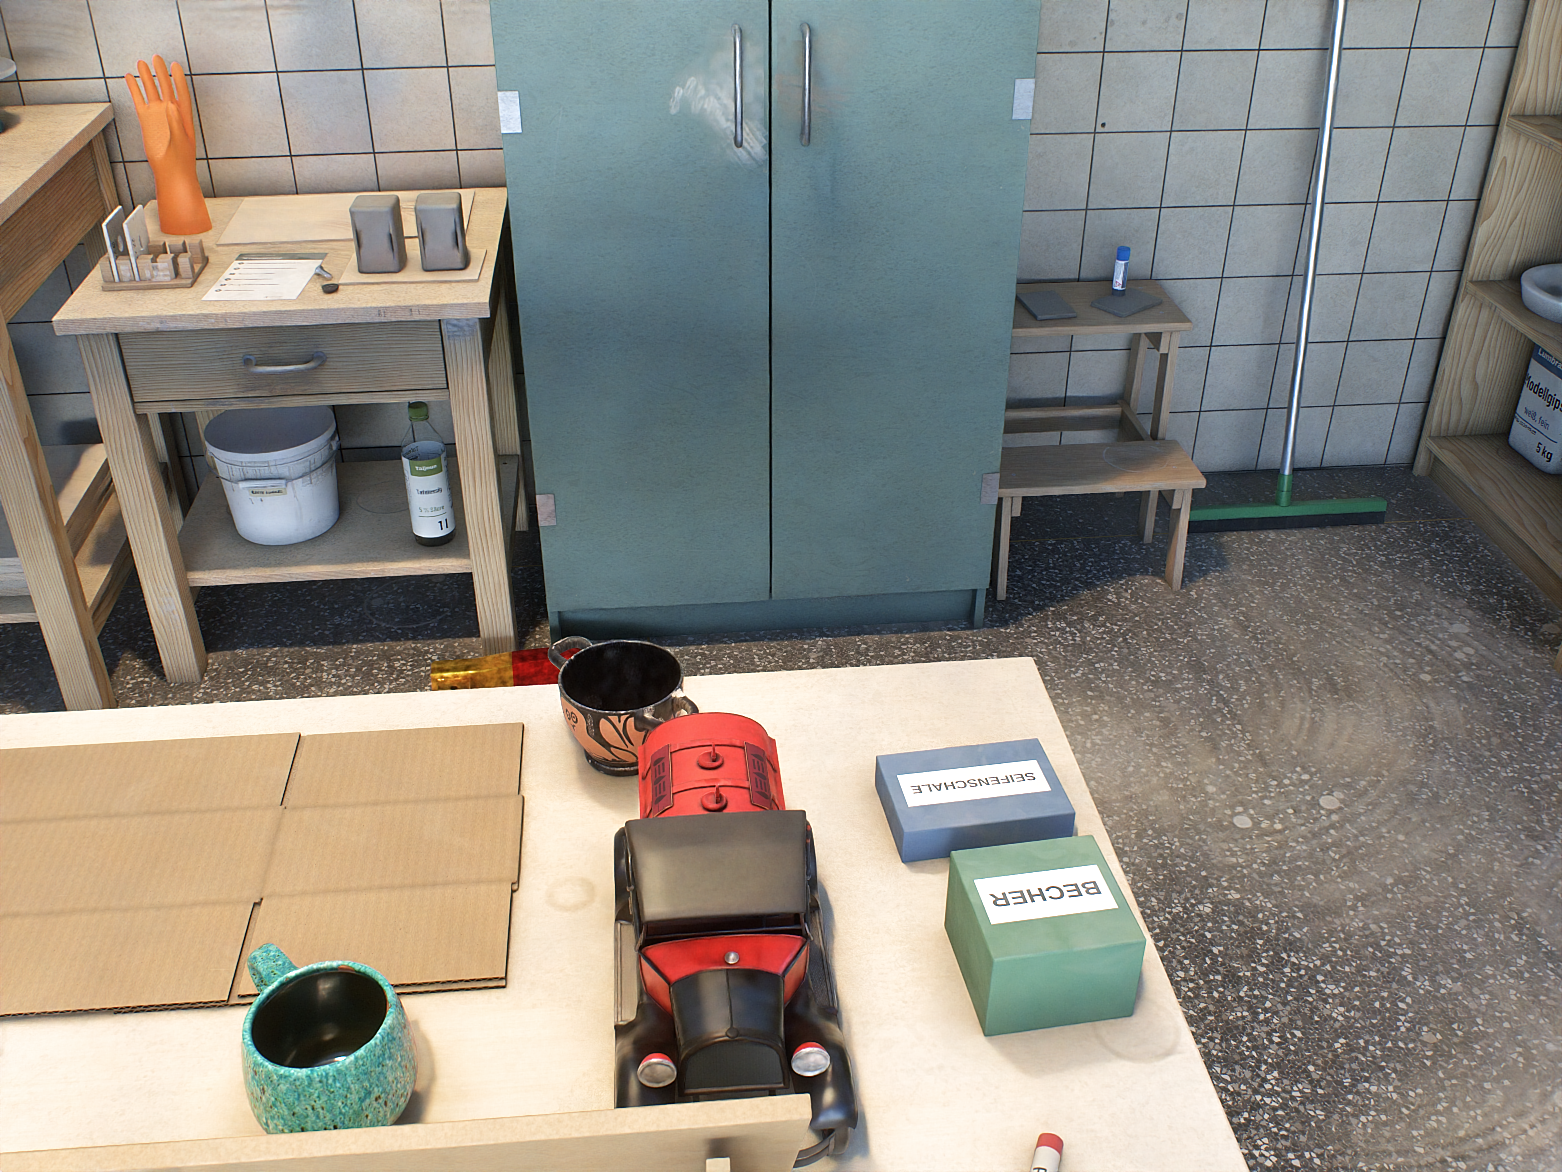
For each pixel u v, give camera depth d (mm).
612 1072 917
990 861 977
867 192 2274
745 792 972
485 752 1173
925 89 2199
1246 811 2325
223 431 2617
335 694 2586
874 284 2356
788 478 2528
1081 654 2690
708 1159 541
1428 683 2613
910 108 2212
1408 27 2787
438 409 3011
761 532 2579
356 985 886
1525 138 2874
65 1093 901
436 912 1024
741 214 2273
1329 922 2120
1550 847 2251
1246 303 3062
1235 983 2023
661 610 2708
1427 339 3149
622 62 2135
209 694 2585
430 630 2755
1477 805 2335
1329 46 2711
